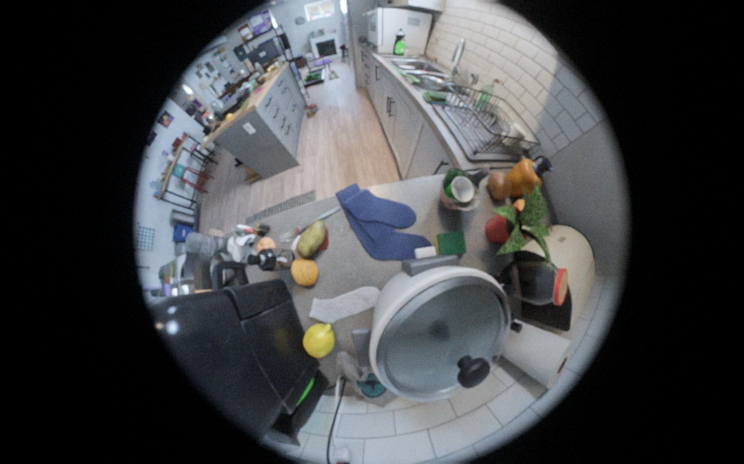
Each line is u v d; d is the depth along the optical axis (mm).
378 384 222
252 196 1313
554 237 248
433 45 574
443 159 523
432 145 569
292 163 1322
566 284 121
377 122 1571
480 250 318
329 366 239
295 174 1375
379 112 1312
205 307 70
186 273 204
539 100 230
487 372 68
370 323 276
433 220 333
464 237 301
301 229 311
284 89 909
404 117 738
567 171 248
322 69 2075
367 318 279
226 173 1420
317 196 1313
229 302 113
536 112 280
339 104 1694
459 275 152
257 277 287
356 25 680
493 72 356
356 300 285
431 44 581
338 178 1360
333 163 1404
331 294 289
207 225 1202
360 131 1524
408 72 562
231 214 1254
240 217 1247
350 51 1090
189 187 1122
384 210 328
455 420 88
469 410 99
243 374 63
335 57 2538
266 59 639
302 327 264
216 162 1432
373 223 320
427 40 577
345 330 269
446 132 410
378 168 1392
